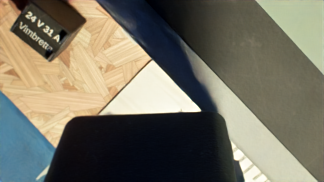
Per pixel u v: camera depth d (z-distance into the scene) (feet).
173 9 0.588
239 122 0.622
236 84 0.604
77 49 1.470
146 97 1.476
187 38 0.596
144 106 1.485
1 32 1.490
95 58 1.469
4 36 1.492
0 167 1.629
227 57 0.596
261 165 0.634
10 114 1.565
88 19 1.438
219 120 0.431
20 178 1.628
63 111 1.536
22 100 1.546
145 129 0.415
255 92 0.603
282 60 0.587
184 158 0.377
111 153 0.383
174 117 0.433
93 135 0.407
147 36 0.607
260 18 0.576
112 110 1.504
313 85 0.590
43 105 1.540
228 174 0.360
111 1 0.601
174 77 0.618
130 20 0.604
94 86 1.496
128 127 0.418
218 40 0.591
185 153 0.383
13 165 1.619
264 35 0.581
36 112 1.551
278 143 0.622
